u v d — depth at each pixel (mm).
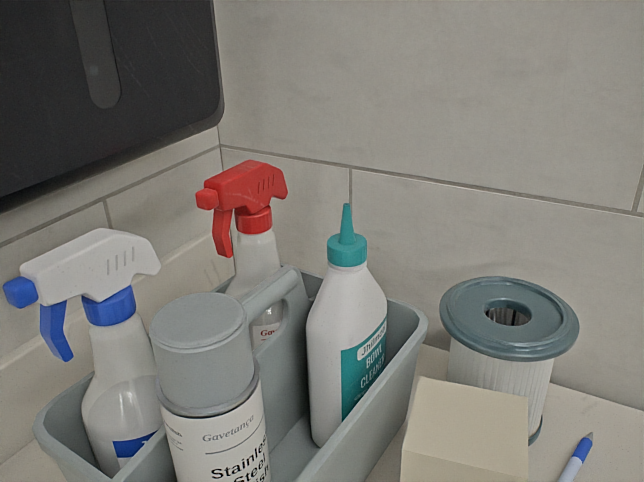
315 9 583
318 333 455
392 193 635
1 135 345
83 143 400
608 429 542
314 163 672
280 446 530
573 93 494
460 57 530
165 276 673
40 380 543
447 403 442
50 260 331
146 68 436
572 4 464
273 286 453
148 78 440
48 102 368
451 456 396
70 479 411
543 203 552
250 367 327
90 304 362
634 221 516
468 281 538
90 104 398
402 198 631
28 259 520
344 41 583
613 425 546
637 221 514
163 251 683
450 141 572
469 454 397
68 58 374
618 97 478
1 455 521
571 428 545
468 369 497
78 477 376
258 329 508
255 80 662
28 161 365
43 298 326
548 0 472
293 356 515
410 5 532
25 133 359
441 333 688
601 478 492
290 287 467
